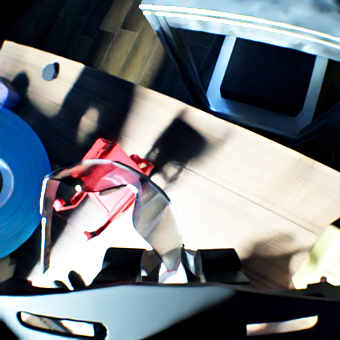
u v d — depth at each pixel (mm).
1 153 284
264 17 274
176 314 57
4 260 344
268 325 275
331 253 219
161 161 324
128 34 1211
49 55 396
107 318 56
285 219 275
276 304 58
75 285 362
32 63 409
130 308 56
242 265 288
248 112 875
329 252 221
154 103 329
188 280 134
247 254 287
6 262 350
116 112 347
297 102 732
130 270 94
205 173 305
